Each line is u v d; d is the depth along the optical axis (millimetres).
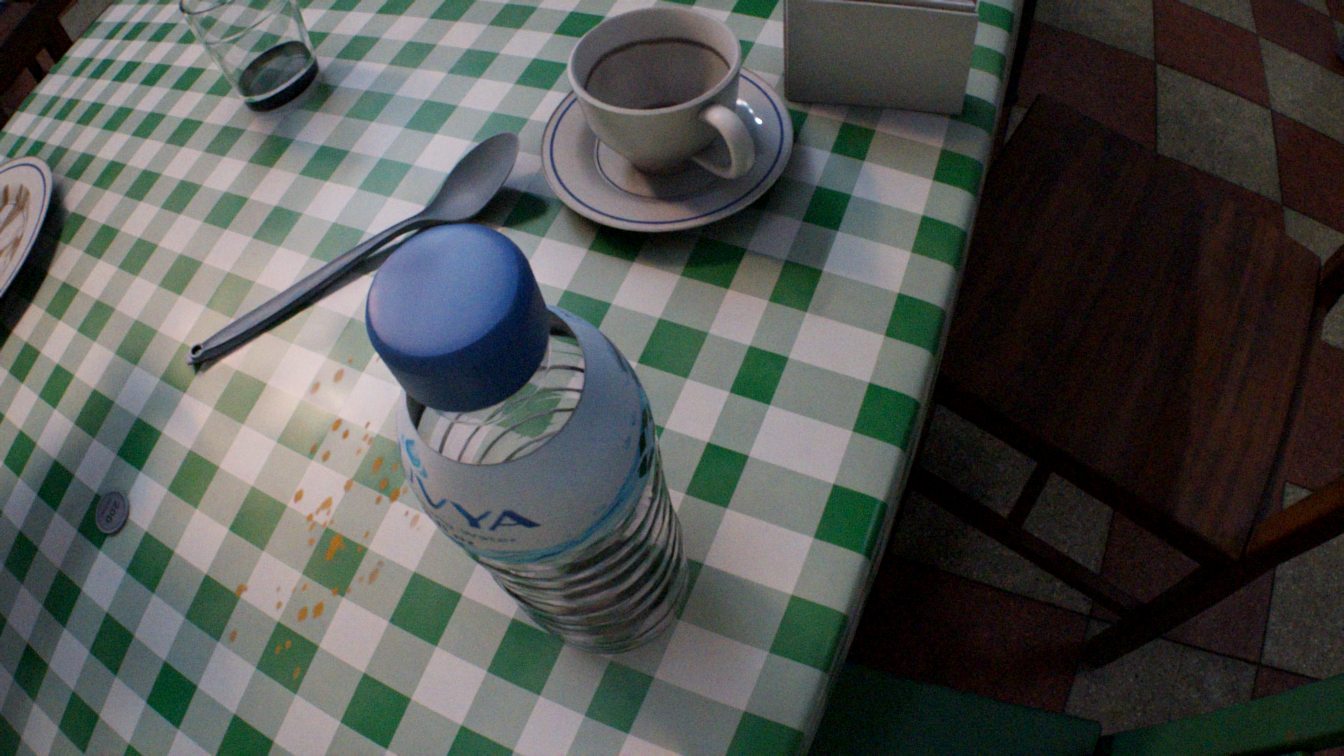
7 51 829
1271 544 550
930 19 391
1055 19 1587
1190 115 1425
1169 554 1022
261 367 406
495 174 439
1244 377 664
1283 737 315
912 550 1079
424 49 520
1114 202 776
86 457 390
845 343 380
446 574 343
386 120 488
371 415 385
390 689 319
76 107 568
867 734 563
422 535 353
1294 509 534
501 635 328
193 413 396
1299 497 1026
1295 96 1445
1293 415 660
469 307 151
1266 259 725
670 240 418
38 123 571
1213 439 640
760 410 368
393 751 306
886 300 389
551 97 480
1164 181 785
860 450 354
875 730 564
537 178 448
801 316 389
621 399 191
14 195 506
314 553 352
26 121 579
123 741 308
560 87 483
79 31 2110
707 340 388
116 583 351
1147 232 755
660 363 384
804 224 415
